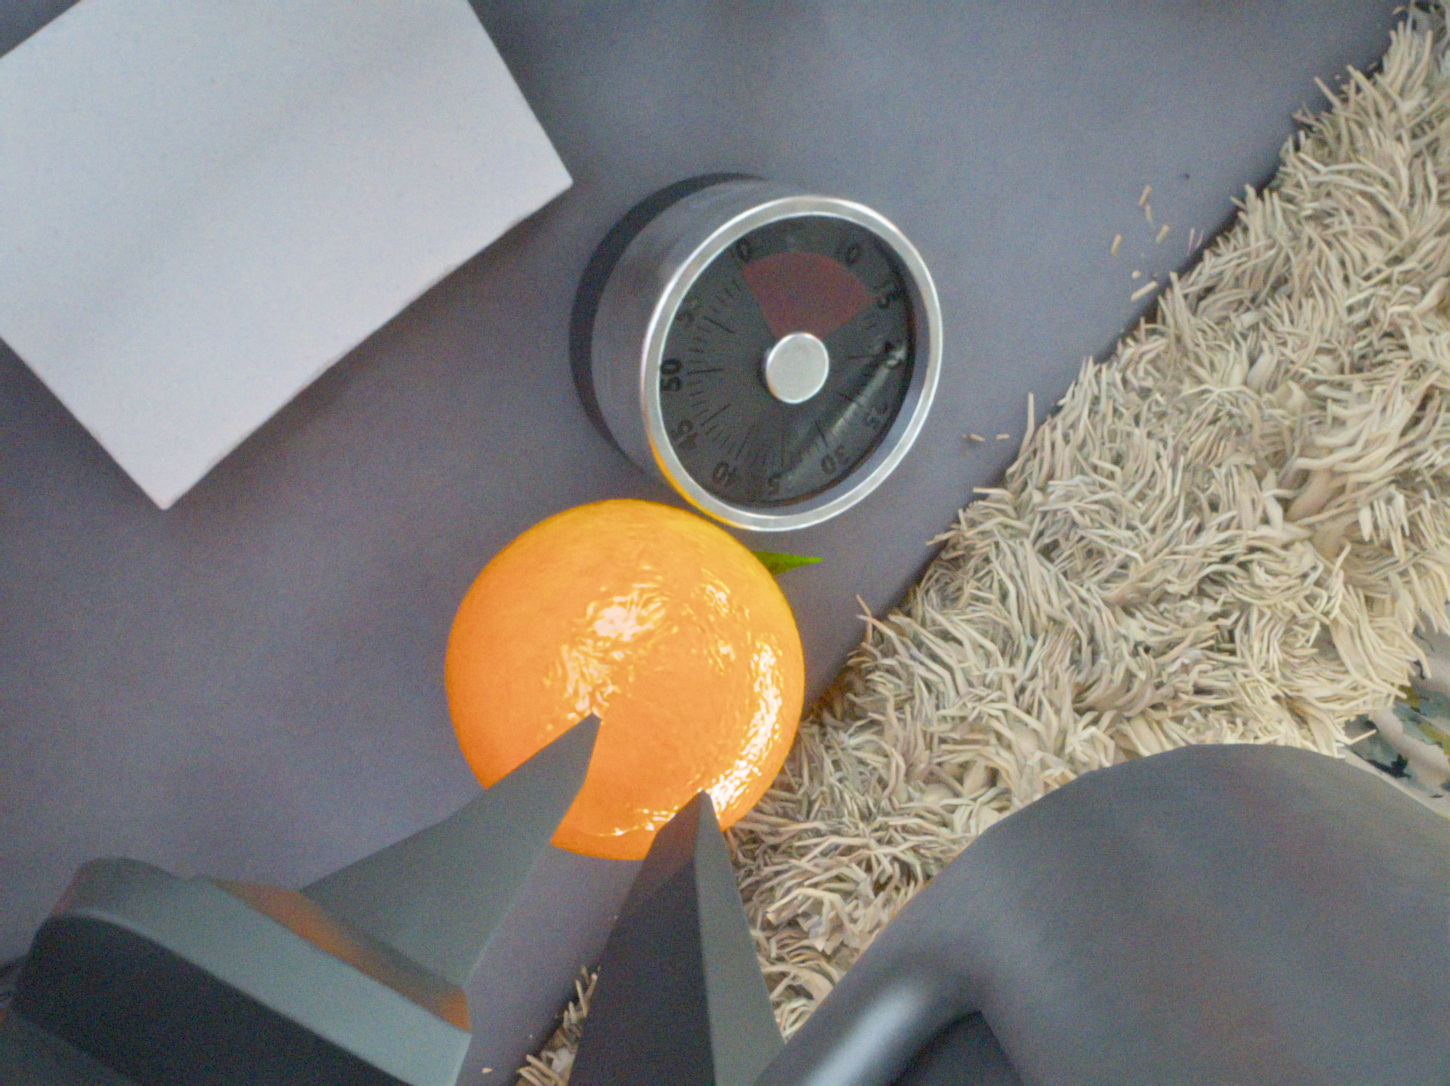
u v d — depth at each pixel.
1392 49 0.311
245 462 0.217
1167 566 0.335
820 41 0.230
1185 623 0.331
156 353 0.185
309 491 0.229
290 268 0.190
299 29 0.166
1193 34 0.276
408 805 0.287
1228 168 0.309
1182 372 0.337
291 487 0.226
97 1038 0.076
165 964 0.070
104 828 0.242
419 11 0.175
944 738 0.345
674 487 0.238
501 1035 0.348
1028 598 0.335
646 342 0.216
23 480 0.192
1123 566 0.336
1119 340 0.330
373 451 0.233
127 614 0.220
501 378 0.240
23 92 0.149
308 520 0.233
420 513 0.247
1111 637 0.339
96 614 0.215
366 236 0.195
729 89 0.227
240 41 0.162
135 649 0.225
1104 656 0.329
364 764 0.274
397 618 0.258
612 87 0.213
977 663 0.336
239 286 0.187
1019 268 0.295
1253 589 0.333
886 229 0.228
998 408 0.319
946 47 0.245
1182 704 0.347
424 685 0.272
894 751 0.329
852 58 0.236
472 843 0.116
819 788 0.346
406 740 0.277
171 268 0.178
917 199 0.267
